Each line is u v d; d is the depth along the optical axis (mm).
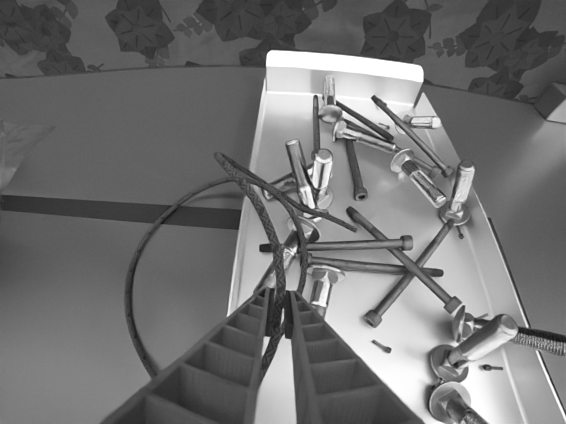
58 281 157
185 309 153
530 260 174
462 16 240
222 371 51
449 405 111
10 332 136
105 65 313
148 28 276
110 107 270
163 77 305
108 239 177
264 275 146
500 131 267
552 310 151
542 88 290
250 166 187
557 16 227
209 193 203
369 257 174
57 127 252
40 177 210
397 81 260
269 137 239
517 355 127
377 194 204
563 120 286
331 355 62
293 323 74
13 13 255
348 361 52
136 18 265
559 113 279
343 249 164
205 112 261
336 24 267
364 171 218
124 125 251
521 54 262
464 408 102
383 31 267
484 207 202
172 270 167
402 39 271
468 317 135
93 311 148
